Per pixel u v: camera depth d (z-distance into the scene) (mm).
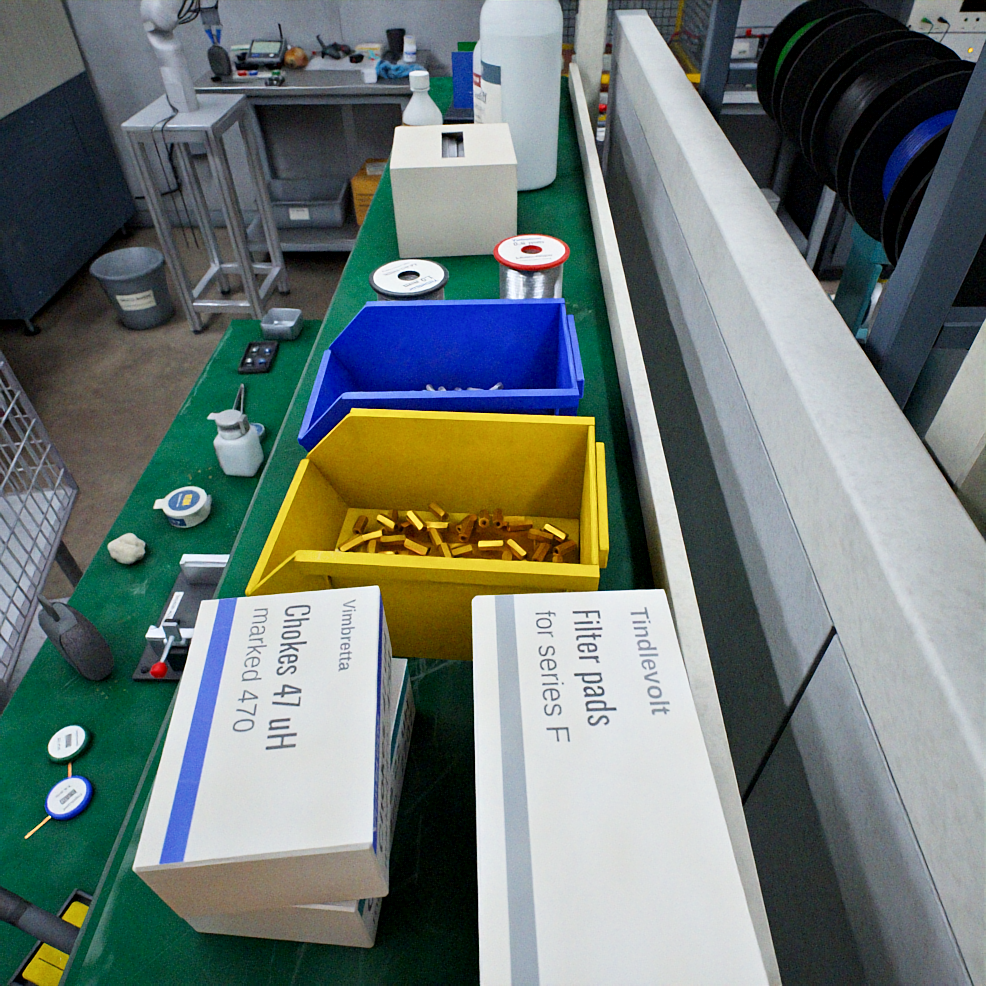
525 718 240
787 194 3560
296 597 279
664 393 752
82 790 775
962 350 743
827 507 355
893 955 289
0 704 1548
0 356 1288
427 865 291
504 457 401
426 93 814
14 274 2784
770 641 433
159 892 220
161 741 332
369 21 3111
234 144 3480
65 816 757
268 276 3030
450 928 274
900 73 647
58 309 3136
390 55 2962
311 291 3217
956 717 250
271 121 3403
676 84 842
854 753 324
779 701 417
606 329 594
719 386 547
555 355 504
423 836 299
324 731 237
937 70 619
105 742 826
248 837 213
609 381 539
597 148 3440
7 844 745
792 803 396
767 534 439
